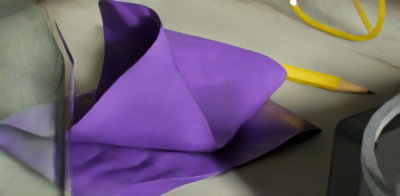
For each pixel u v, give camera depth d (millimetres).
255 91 581
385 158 464
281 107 596
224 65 591
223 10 713
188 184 533
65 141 533
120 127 526
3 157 545
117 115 522
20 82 614
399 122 465
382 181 322
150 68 513
